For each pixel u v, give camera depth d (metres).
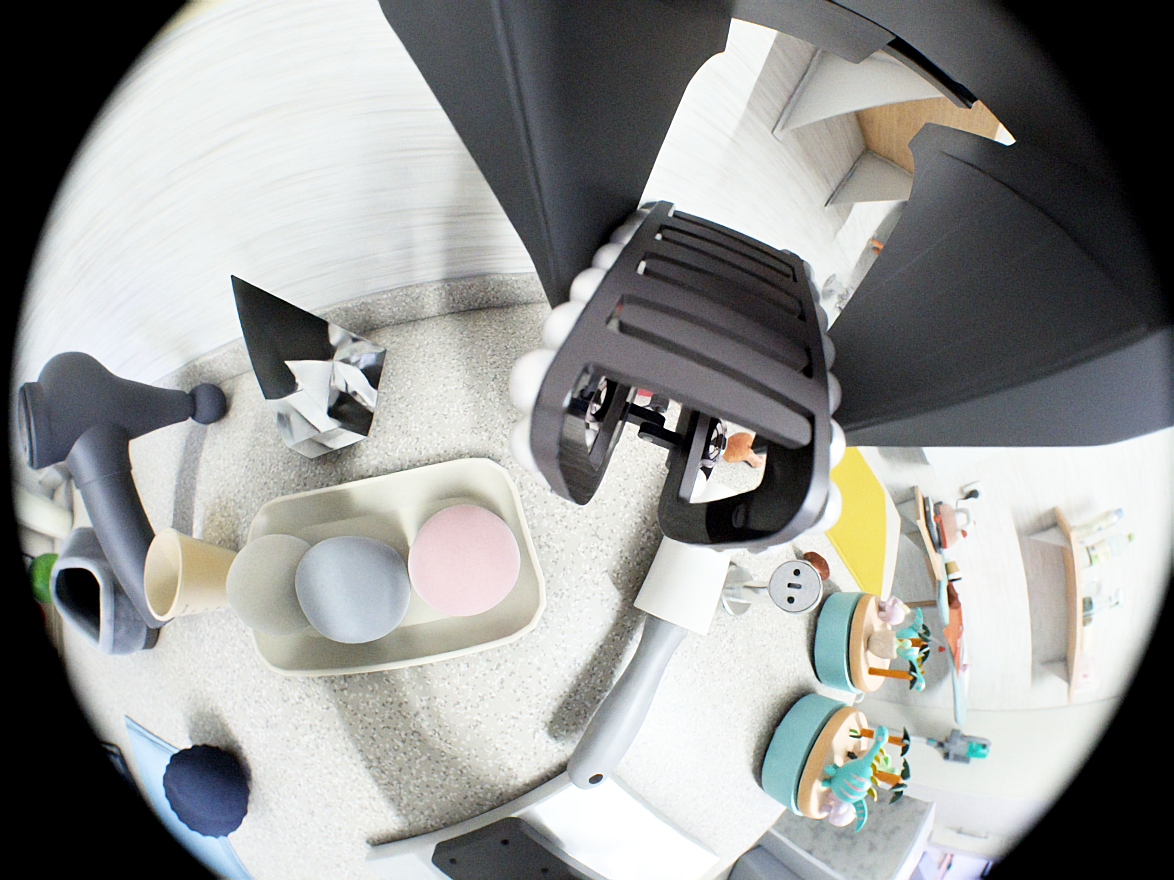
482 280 0.220
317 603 0.051
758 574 0.178
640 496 0.190
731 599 0.151
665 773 0.074
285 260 0.091
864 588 0.196
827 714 0.078
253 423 0.103
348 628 0.055
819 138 0.143
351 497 0.112
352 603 0.060
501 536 0.106
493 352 0.223
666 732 0.095
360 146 0.068
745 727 0.098
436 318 0.226
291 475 0.106
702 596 0.112
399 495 0.129
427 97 0.064
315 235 0.097
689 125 0.140
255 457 0.095
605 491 0.184
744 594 0.142
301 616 0.053
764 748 0.085
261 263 0.076
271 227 0.064
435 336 0.213
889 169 0.131
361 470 0.133
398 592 0.082
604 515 0.174
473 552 0.089
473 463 0.146
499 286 0.236
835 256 0.427
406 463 0.148
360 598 0.064
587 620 0.132
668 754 0.084
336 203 0.090
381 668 0.066
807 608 0.085
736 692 0.117
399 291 0.181
